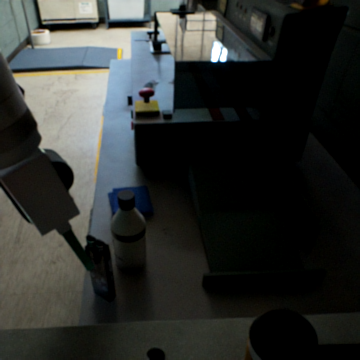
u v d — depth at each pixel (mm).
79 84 3501
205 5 1961
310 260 623
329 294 565
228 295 567
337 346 419
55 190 370
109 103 1182
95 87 3425
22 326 1393
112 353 428
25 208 364
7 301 1487
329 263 617
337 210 729
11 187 344
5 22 3994
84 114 2937
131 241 552
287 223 700
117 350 431
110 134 1008
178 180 824
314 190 784
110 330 452
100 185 813
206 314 540
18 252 1708
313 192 779
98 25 5735
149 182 820
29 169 343
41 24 5583
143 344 436
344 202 750
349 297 560
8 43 4067
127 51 4421
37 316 1427
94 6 5177
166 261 626
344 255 631
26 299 1493
